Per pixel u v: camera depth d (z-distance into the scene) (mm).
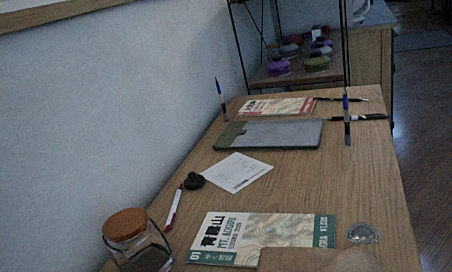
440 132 2115
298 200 562
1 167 395
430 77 2920
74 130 499
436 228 1451
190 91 854
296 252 448
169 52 766
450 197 1597
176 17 805
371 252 438
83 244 504
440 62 3189
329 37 1567
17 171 413
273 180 629
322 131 761
